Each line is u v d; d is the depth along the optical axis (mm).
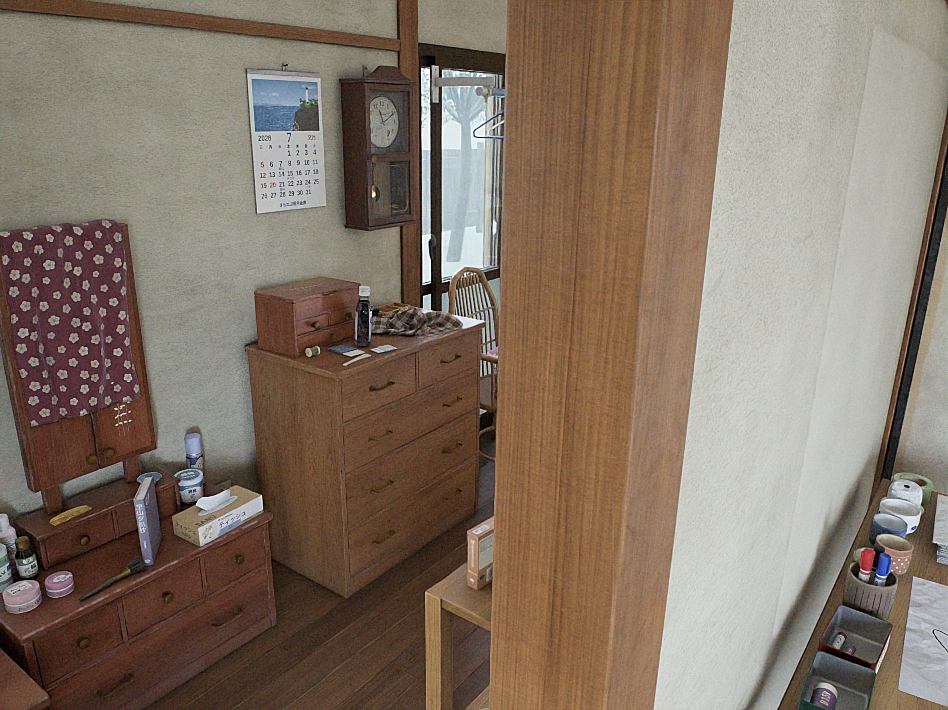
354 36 2774
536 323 525
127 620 2030
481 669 2321
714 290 634
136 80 2154
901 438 2234
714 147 520
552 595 579
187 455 2463
